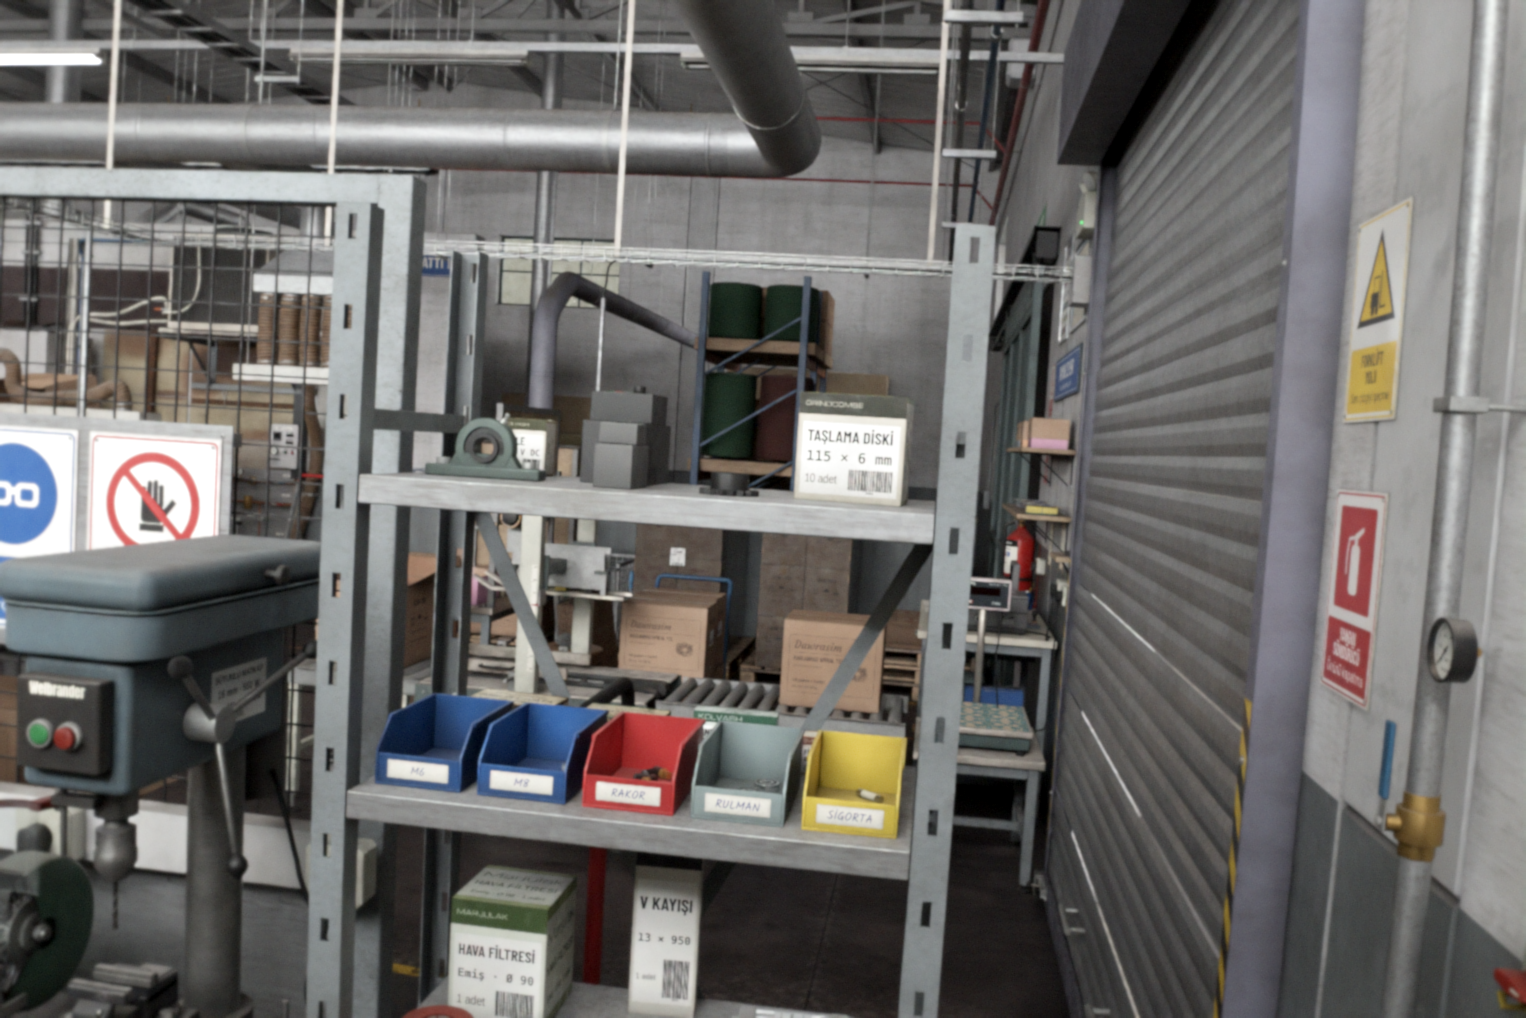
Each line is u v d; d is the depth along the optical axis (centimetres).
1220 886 213.9
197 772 152.7
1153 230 353.4
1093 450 449.9
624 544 965.8
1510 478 127.6
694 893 161.9
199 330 930.2
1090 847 368.3
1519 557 124.4
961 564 126.2
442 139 593.2
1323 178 186.2
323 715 136.4
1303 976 181.9
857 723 473.0
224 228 931.9
